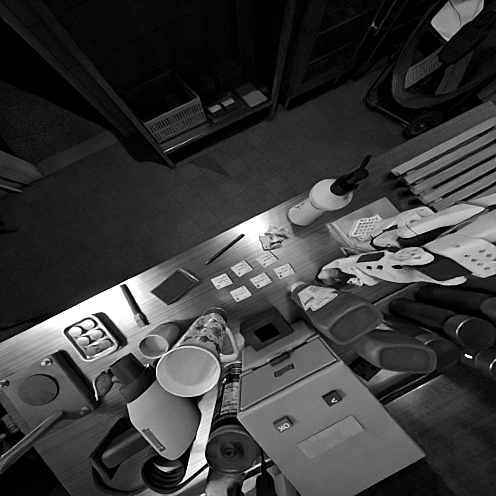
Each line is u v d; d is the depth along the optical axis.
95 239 1.216
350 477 0.173
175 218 1.225
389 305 0.320
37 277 1.201
